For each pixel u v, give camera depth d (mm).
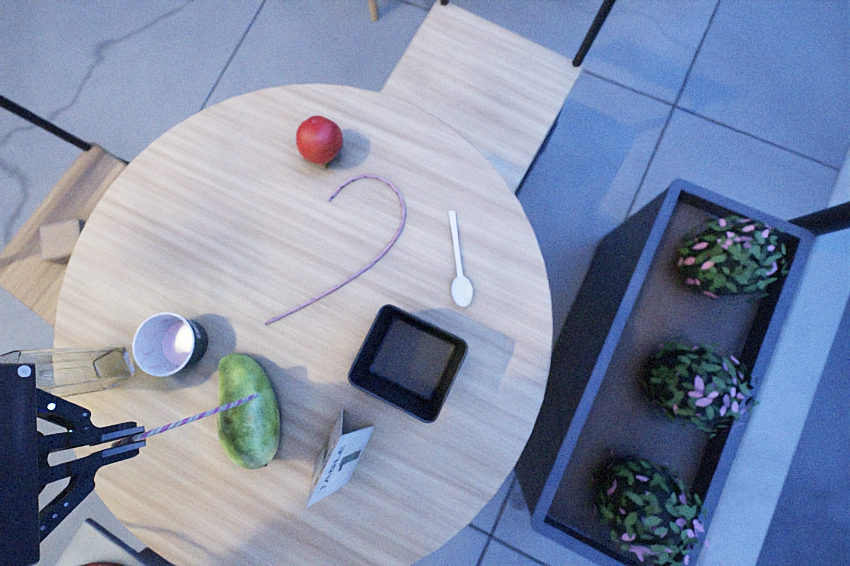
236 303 541
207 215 562
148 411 525
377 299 532
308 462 505
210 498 505
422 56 890
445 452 498
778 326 804
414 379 510
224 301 542
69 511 308
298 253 547
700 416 714
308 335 529
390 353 516
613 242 1108
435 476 495
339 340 526
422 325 510
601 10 737
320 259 544
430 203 548
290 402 517
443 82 878
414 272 534
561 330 1225
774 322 805
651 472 715
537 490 825
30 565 233
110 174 886
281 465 506
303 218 554
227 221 559
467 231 539
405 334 519
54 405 323
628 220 1064
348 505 495
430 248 538
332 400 515
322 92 581
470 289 523
